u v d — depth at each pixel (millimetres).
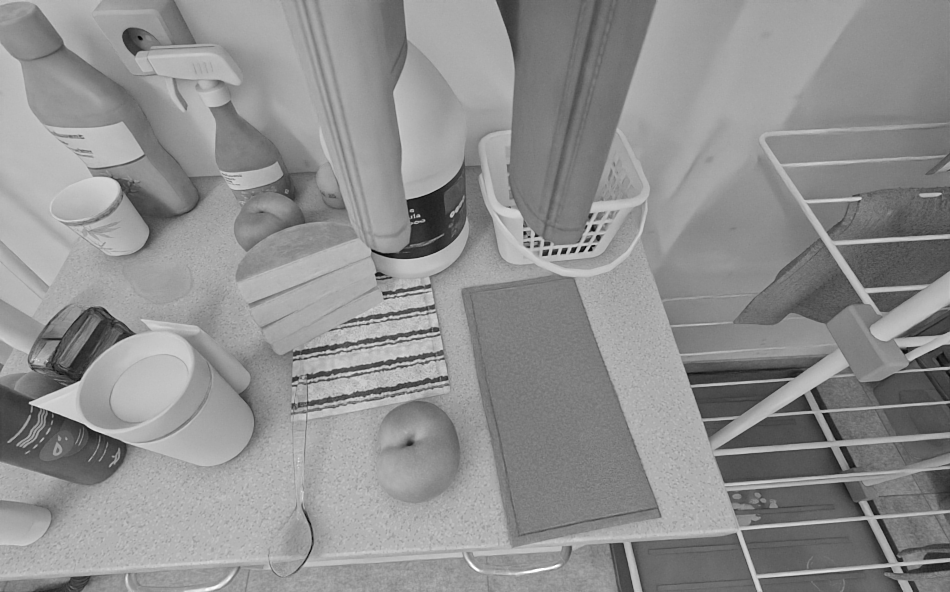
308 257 463
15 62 551
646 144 705
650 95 634
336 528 429
